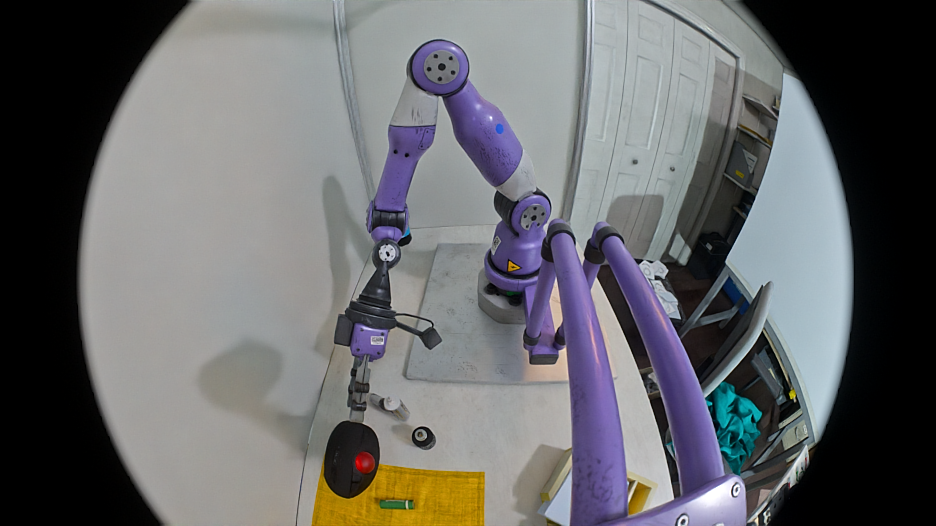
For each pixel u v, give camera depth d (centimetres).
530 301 39.4
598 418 6.6
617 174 140.9
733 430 46.9
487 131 25.6
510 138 27.4
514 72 45.9
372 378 41.2
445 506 26.1
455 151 60.0
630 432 31.1
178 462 8.3
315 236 40.9
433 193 68.1
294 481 25.0
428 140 25.6
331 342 44.9
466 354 42.9
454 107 24.1
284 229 32.0
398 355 44.6
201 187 15.8
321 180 41.8
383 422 35.4
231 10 8.6
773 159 44.1
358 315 28.1
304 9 21.9
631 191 149.0
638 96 103.4
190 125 12.0
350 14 32.9
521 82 47.6
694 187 141.5
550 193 68.3
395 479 28.8
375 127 54.3
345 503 25.2
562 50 41.0
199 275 16.6
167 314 12.1
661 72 89.1
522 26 37.7
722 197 139.9
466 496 27.1
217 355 18.2
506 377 39.4
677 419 6.3
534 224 35.8
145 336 9.0
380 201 29.5
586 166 138.6
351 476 25.9
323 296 43.3
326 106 39.4
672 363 8.0
